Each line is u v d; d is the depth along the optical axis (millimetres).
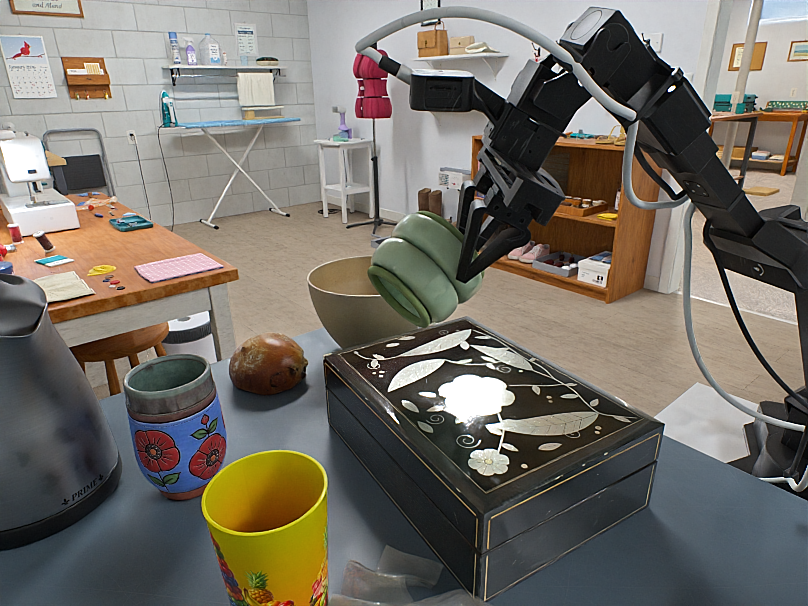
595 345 2578
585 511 446
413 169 4661
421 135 4475
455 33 3923
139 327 1263
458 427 465
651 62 395
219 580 437
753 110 7339
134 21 4378
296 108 5481
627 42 380
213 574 442
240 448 596
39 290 476
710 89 2786
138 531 487
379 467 524
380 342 622
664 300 3092
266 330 2801
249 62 5053
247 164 5319
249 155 5307
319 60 5326
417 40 3983
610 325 2787
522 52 3534
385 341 624
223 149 4818
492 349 601
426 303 480
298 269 3731
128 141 4592
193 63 4626
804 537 467
